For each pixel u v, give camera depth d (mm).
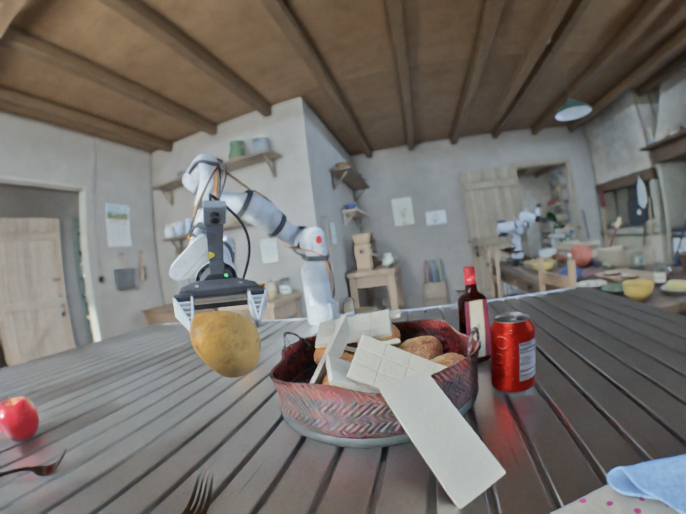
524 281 2063
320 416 332
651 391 247
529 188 6849
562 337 508
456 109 3200
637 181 2659
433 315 895
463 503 194
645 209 2822
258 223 898
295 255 2643
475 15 1592
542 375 390
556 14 1286
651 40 1442
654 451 162
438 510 198
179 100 2188
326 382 380
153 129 2550
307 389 351
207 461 296
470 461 229
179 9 1232
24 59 1017
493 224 4007
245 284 437
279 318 2230
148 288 2875
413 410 274
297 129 2597
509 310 788
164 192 2853
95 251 2275
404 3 1495
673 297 730
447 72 2373
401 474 256
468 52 2052
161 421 390
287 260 2663
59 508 164
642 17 1158
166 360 720
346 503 224
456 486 208
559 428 259
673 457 132
